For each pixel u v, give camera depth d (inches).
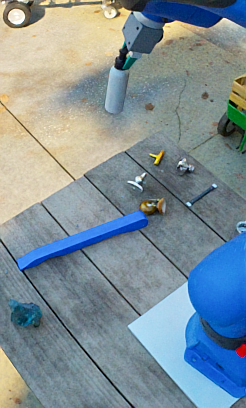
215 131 95.36
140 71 109.70
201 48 119.32
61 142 91.34
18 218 40.13
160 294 35.66
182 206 41.71
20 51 115.96
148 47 28.10
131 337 33.12
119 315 34.32
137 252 38.24
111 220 40.37
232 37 125.48
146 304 35.03
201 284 20.07
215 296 19.47
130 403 29.80
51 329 33.25
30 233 39.10
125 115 97.67
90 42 119.25
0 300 34.62
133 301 35.17
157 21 25.90
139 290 35.84
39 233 39.14
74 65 110.92
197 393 29.81
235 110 81.56
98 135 93.03
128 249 38.40
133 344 32.75
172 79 107.85
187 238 39.36
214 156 90.18
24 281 35.91
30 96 101.75
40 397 29.56
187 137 93.62
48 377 30.65
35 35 122.02
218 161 89.27
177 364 31.31
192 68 111.80
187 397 30.02
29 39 120.62
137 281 36.38
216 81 108.35
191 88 105.64
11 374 59.55
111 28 125.07
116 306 34.83
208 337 28.84
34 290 35.42
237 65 114.37
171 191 42.94
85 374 30.99
